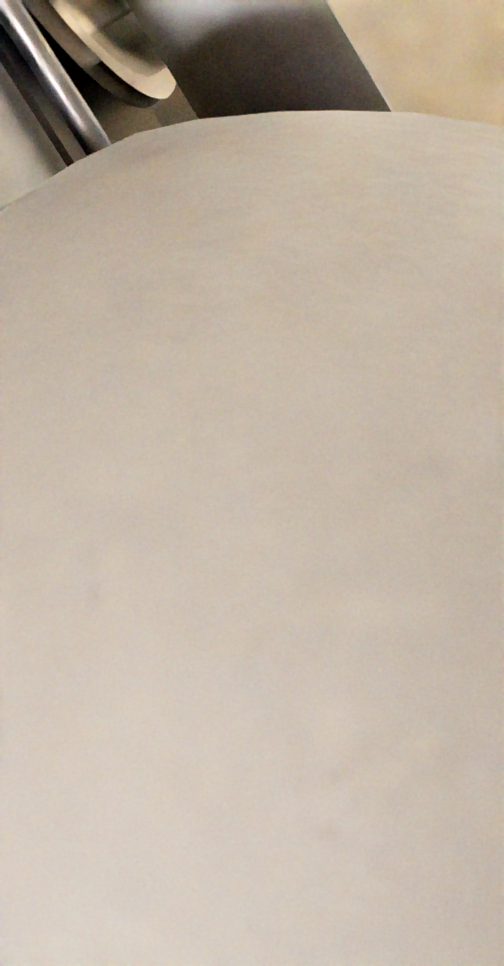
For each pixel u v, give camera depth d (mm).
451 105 82
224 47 60
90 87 72
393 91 82
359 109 60
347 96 60
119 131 72
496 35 81
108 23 68
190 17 60
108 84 69
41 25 70
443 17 81
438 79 82
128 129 73
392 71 82
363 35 81
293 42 60
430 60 81
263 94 60
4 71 51
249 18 59
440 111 82
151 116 77
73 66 71
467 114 82
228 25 60
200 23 60
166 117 83
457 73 82
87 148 51
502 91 82
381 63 82
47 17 66
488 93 82
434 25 81
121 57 69
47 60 51
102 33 68
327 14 59
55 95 51
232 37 60
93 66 68
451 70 82
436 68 82
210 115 60
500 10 81
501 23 81
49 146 51
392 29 81
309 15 59
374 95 60
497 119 82
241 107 60
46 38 70
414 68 82
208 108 60
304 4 59
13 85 51
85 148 51
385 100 60
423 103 82
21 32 50
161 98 72
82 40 67
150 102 72
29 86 66
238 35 60
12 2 50
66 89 51
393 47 81
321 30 59
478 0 81
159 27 60
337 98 60
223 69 60
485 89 82
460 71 81
